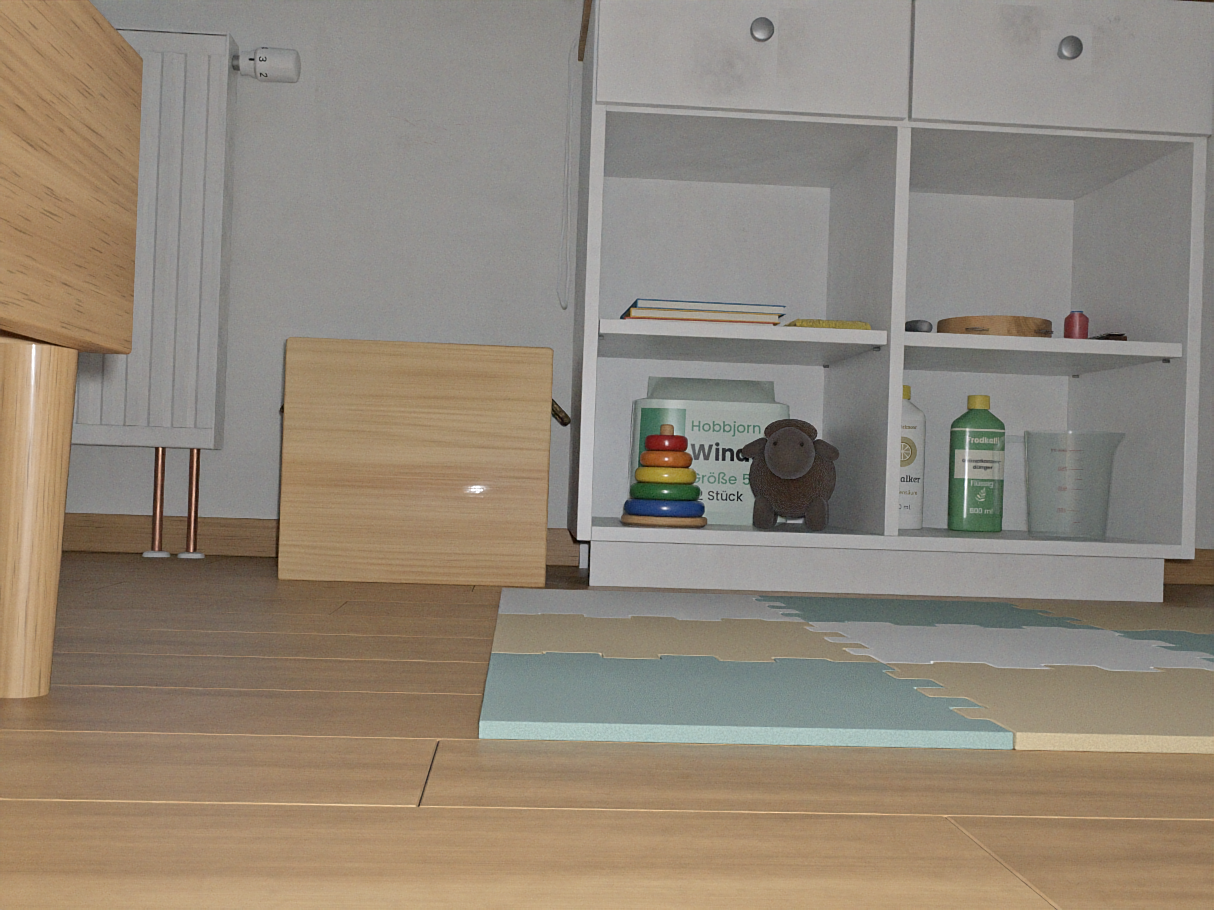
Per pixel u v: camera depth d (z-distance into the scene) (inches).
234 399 77.58
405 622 47.67
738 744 27.99
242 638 41.89
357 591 58.60
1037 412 80.46
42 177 26.10
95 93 29.06
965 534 70.32
